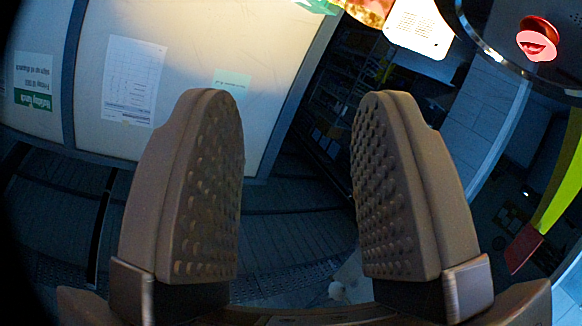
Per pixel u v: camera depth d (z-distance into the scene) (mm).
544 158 1343
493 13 104
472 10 120
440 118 2478
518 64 137
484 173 1059
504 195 2917
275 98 743
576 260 372
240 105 681
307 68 738
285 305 2428
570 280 348
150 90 471
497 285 2137
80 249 1001
